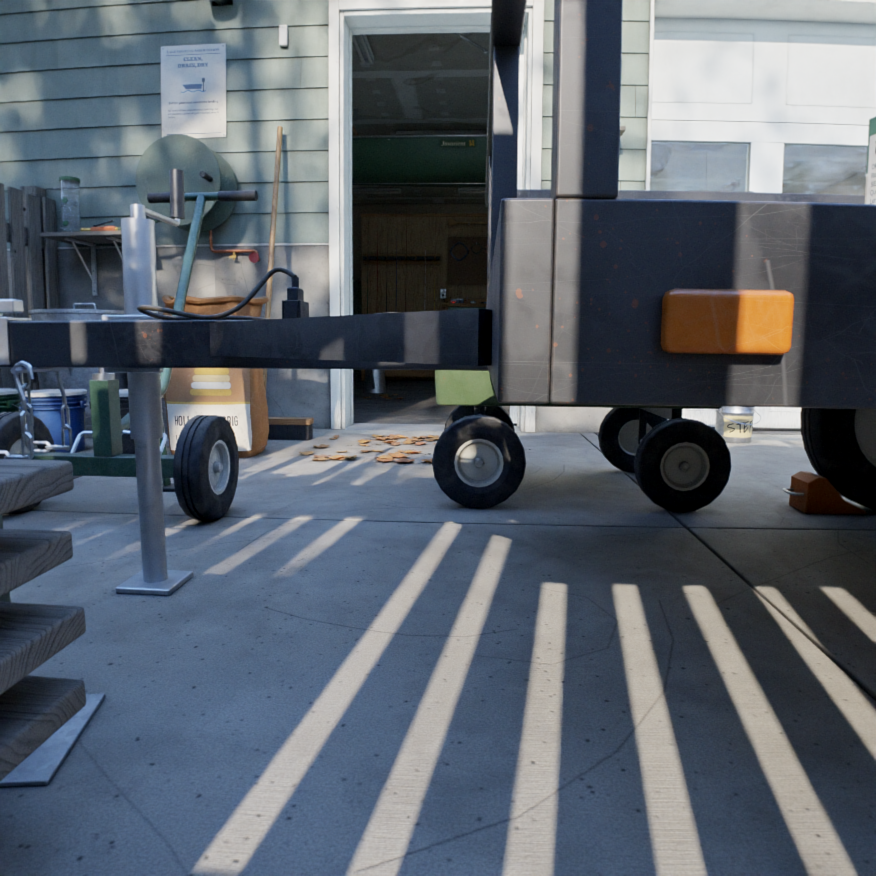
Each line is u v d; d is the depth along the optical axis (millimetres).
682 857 536
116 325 1003
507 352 368
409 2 3029
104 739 692
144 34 3150
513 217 358
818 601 1099
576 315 363
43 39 3171
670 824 576
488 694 805
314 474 2170
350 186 3304
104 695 773
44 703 493
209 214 3196
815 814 583
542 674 855
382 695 800
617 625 1009
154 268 1079
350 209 3319
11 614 510
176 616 1022
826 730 718
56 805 585
